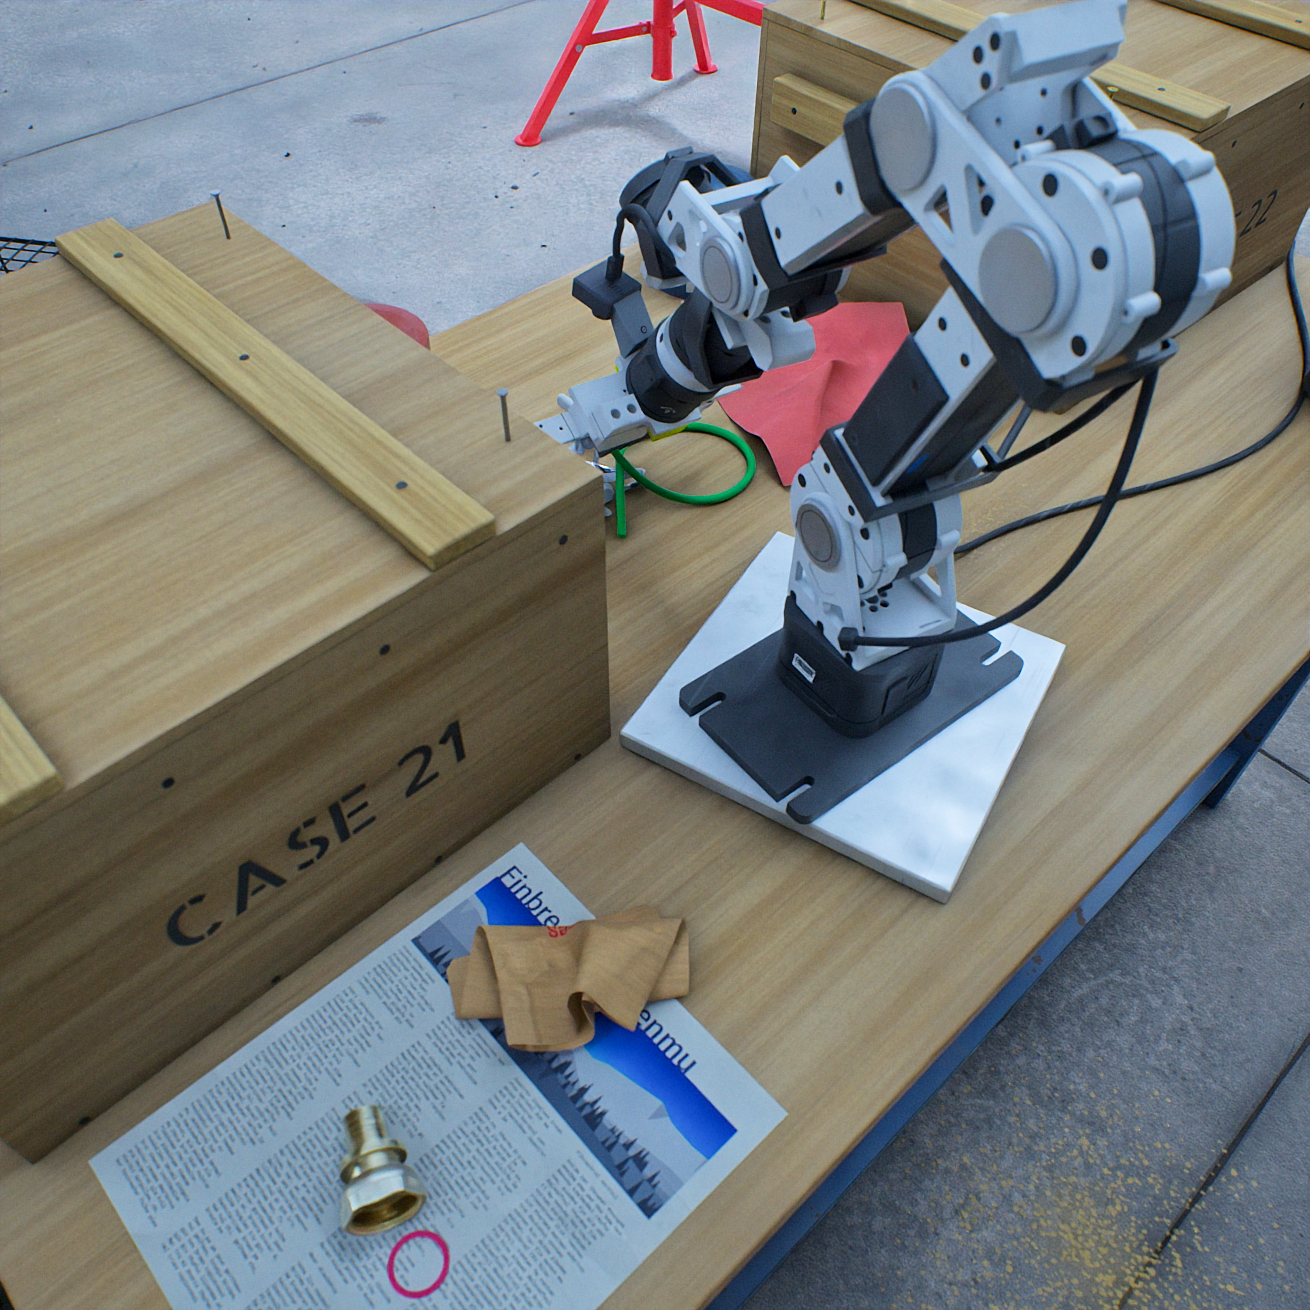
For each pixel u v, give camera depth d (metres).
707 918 0.668
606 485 0.902
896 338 1.032
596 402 0.788
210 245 0.728
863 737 0.724
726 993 0.637
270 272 0.707
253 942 0.597
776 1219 0.559
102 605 0.516
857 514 0.608
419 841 0.658
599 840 0.702
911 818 0.697
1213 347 1.070
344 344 0.656
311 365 0.642
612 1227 0.555
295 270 0.709
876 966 0.649
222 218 0.723
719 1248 0.550
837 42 0.975
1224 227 0.425
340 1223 0.555
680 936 0.638
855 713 0.705
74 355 0.646
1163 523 0.904
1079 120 0.427
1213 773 1.474
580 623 0.648
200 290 0.670
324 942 0.647
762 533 0.890
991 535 0.884
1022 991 1.271
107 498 0.565
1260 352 1.066
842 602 0.658
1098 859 0.698
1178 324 0.447
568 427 0.796
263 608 0.516
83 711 0.475
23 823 0.443
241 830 0.539
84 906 0.493
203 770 0.498
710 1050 0.615
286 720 0.518
